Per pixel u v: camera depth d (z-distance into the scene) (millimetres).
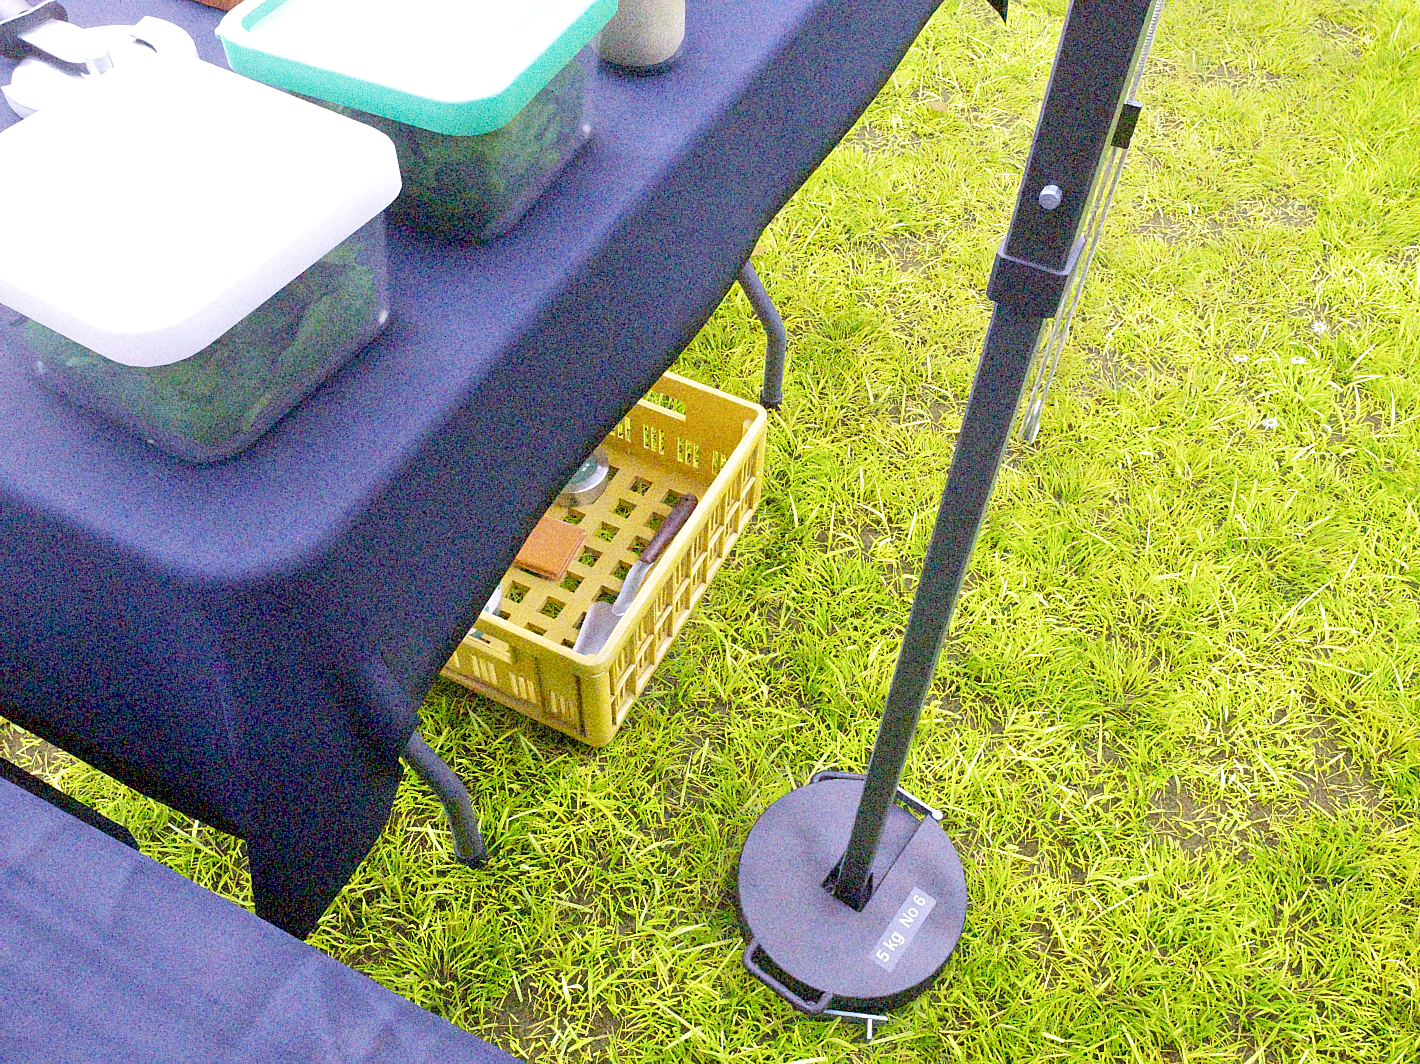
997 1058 1103
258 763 572
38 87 705
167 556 510
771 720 1320
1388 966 1163
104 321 460
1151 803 1269
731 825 1241
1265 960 1160
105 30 754
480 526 632
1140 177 1970
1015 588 1435
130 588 538
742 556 1463
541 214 664
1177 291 1789
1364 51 2242
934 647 815
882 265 1813
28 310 483
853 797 1208
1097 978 1152
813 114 878
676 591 1328
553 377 656
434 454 573
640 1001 1127
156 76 577
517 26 615
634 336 722
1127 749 1289
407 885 1192
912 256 1837
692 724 1315
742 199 806
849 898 1151
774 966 1107
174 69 576
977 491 694
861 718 1308
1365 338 1728
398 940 1127
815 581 1413
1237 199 1942
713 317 1701
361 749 604
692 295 770
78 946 405
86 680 621
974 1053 1104
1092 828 1208
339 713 580
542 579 1419
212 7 796
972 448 672
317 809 606
